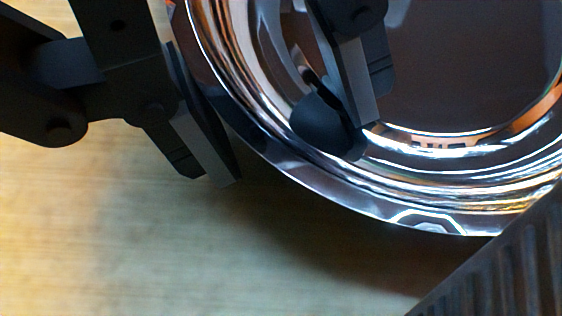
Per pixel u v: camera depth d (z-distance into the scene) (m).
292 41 0.200
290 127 0.186
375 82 0.176
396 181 0.183
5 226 0.188
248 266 0.187
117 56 0.126
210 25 0.187
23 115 0.138
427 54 0.200
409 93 0.195
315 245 0.190
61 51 0.148
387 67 0.173
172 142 0.168
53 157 0.196
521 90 0.197
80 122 0.145
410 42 0.201
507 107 0.194
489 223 0.158
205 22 0.185
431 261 0.190
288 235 0.191
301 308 0.184
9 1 0.215
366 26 0.147
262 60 0.196
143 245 0.188
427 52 0.200
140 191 0.194
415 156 0.188
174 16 0.174
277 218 0.193
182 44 0.171
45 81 0.143
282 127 0.184
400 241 0.192
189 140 0.163
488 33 0.204
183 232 0.190
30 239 0.187
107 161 0.197
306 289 0.186
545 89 0.197
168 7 0.175
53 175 0.194
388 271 0.189
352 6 0.143
